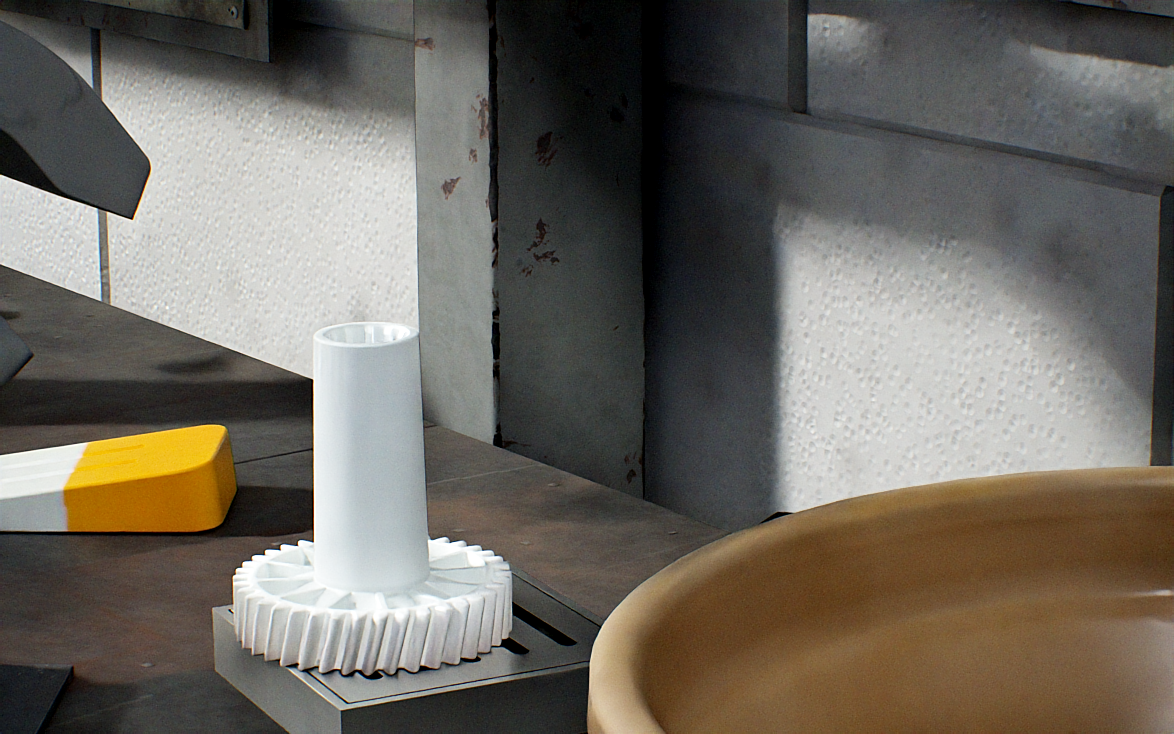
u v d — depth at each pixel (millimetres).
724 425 1250
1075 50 1052
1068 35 1054
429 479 1165
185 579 1041
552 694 839
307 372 1526
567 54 1211
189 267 1613
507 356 1223
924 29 1115
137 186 764
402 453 849
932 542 689
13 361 754
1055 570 702
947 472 1142
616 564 1057
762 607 655
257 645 850
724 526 1261
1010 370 1105
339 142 1467
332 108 1467
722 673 642
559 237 1227
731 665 645
